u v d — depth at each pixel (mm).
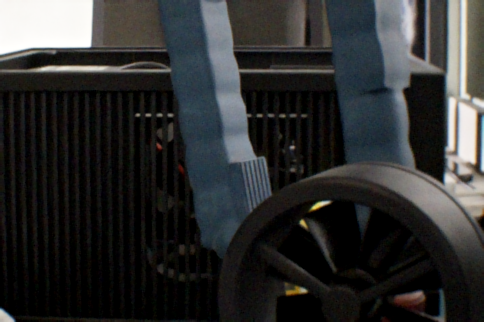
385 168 396
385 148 502
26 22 1938
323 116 801
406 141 514
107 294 849
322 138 802
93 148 839
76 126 822
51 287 853
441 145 790
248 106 823
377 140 501
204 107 539
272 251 393
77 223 829
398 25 524
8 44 1944
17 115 843
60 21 1932
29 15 1936
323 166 821
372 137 501
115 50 1195
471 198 1388
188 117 543
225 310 400
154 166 818
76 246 831
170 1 545
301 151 824
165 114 813
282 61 1184
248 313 405
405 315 389
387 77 499
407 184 382
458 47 1874
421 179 394
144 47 1199
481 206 1333
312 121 818
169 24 546
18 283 839
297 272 389
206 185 541
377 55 495
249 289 406
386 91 503
